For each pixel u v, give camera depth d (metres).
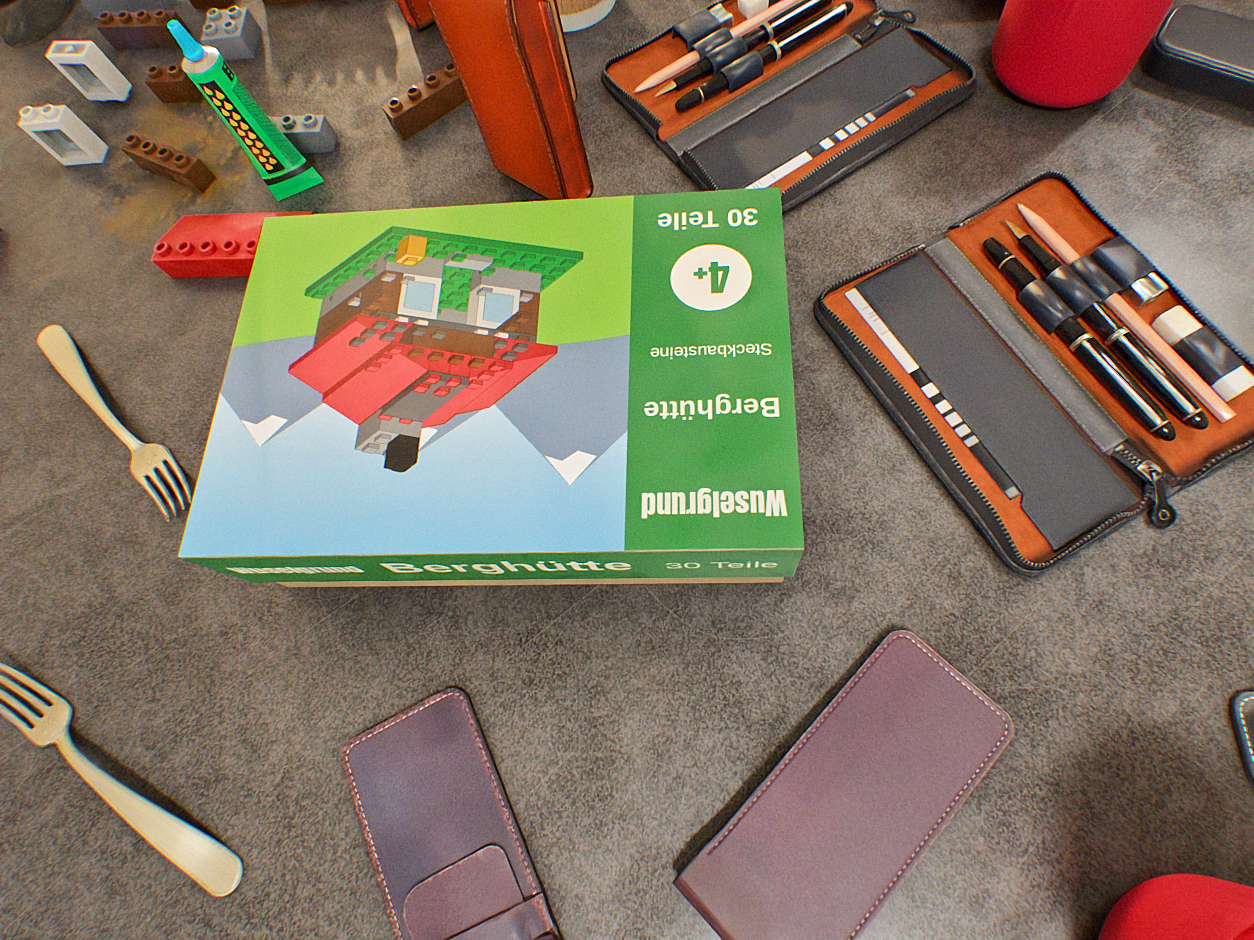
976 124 0.476
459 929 0.325
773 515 0.308
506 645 0.380
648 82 0.503
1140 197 0.444
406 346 0.356
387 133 0.523
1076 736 0.339
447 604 0.391
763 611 0.374
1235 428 0.382
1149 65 0.472
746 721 0.356
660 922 0.328
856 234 0.453
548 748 0.360
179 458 0.441
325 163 0.518
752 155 0.476
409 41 0.557
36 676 0.399
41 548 0.427
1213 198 0.438
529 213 0.379
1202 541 0.366
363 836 0.353
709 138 0.490
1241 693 0.337
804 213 0.463
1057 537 0.367
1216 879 0.286
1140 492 0.376
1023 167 0.460
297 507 0.330
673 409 0.330
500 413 0.338
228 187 0.519
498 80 0.399
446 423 0.339
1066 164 0.458
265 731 0.376
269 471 0.338
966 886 0.322
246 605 0.402
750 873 0.319
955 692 0.344
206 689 0.387
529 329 0.353
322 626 0.394
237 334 0.369
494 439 0.333
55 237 0.517
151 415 0.454
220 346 0.468
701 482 0.316
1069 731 0.340
